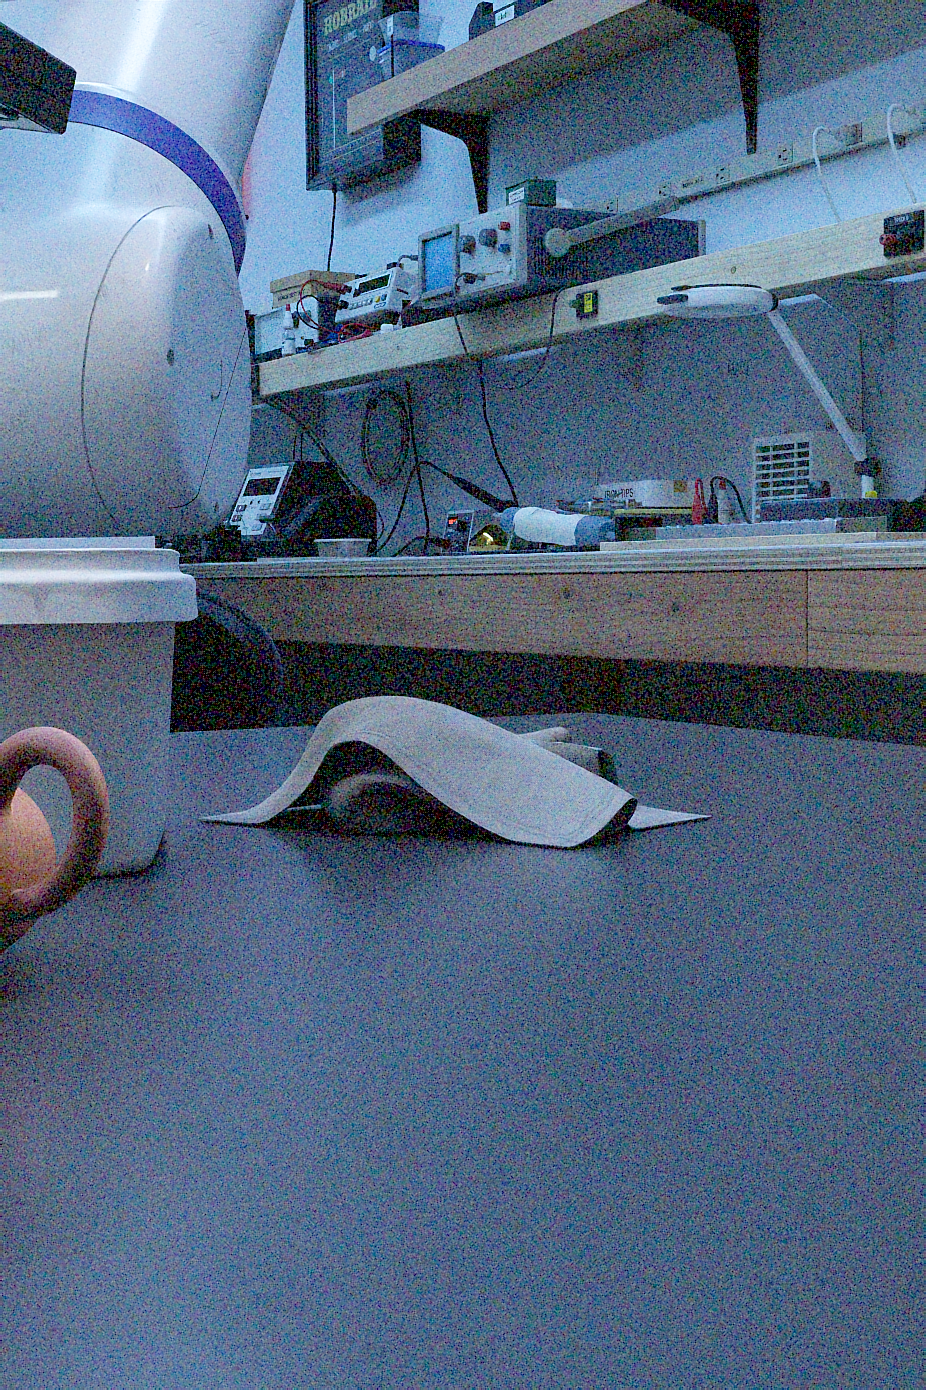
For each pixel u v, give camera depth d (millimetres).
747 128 3051
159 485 928
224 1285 271
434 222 3930
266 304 4591
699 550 1938
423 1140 340
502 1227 294
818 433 2739
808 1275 273
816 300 2940
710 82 3142
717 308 2515
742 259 2596
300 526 3771
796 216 2973
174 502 939
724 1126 347
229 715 2698
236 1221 298
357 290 3703
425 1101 365
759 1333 252
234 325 1011
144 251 915
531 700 3682
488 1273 275
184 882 634
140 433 911
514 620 2245
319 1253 284
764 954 503
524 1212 301
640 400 3341
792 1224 294
